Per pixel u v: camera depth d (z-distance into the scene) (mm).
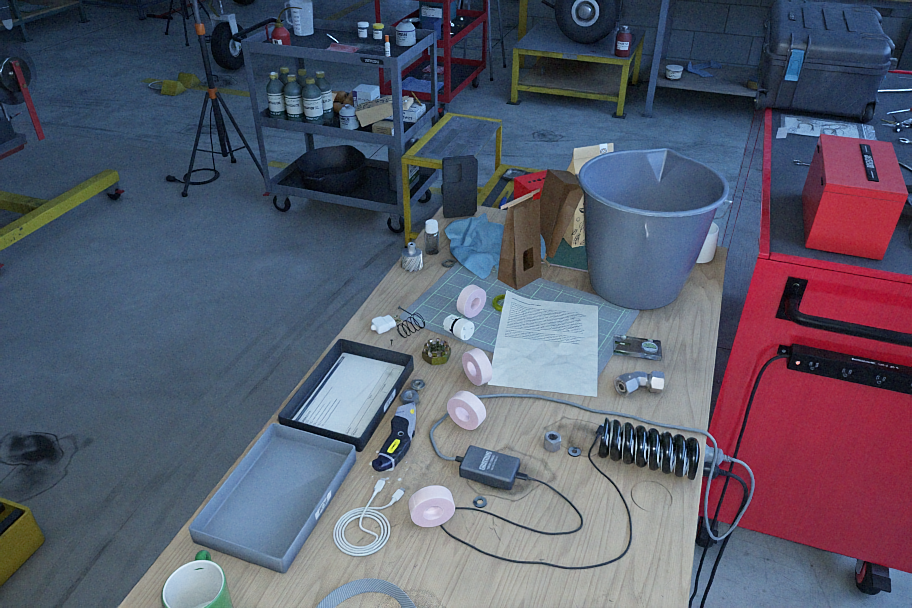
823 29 2200
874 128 2147
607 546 1103
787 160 1962
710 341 1513
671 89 5447
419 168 3902
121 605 1023
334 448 1246
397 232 3665
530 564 1077
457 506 1164
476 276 1710
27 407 2640
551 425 1313
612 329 1542
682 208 1645
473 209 1950
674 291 1566
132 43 6437
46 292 3244
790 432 1782
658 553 1092
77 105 5170
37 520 2231
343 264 3436
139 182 4155
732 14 5133
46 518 2237
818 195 1551
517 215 1576
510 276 1675
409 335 1519
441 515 1119
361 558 1085
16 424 2569
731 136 4707
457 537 1116
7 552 2040
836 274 1523
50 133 4748
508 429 1304
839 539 1914
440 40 4612
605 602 1027
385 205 3549
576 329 1541
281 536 1113
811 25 2223
